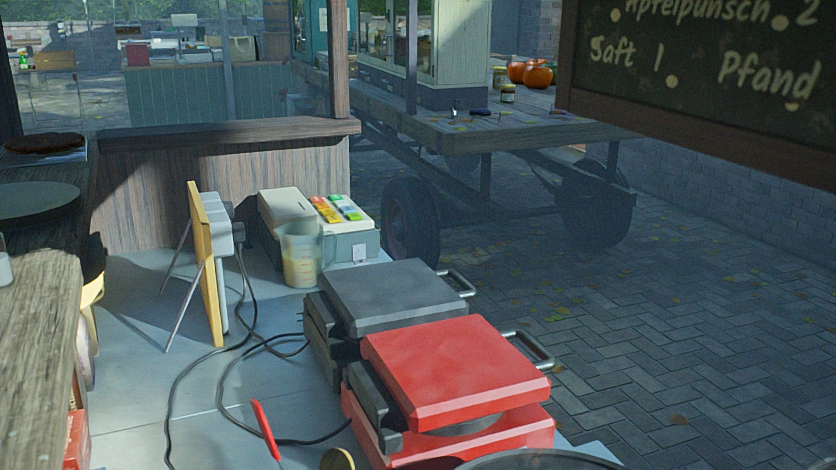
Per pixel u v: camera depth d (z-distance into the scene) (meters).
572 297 3.795
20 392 0.692
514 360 1.128
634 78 0.768
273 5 6.810
